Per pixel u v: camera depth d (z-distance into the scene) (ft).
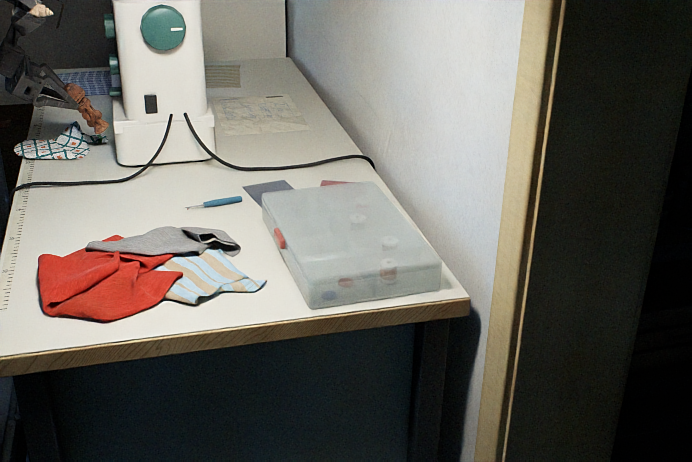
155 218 4.160
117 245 3.712
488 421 3.546
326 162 4.807
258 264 3.757
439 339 3.643
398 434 3.997
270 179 4.624
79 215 4.177
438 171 3.965
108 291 3.414
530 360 3.314
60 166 4.741
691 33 2.839
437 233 4.065
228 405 3.664
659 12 2.772
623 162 3.004
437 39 3.804
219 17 6.833
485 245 3.504
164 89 4.555
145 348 3.239
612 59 2.806
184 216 4.186
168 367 3.498
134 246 3.684
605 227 3.115
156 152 4.553
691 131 7.175
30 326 3.279
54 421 3.368
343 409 3.841
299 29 6.788
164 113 4.614
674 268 7.478
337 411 3.838
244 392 3.655
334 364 3.714
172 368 3.506
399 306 3.470
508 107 3.156
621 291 3.276
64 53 12.539
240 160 4.867
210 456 3.764
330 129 5.366
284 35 7.036
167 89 4.559
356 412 3.869
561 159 2.931
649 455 6.317
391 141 4.647
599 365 3.424
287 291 3.550
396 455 4.054
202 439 3.711
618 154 2.983
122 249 3.679
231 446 3.770
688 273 7.414
